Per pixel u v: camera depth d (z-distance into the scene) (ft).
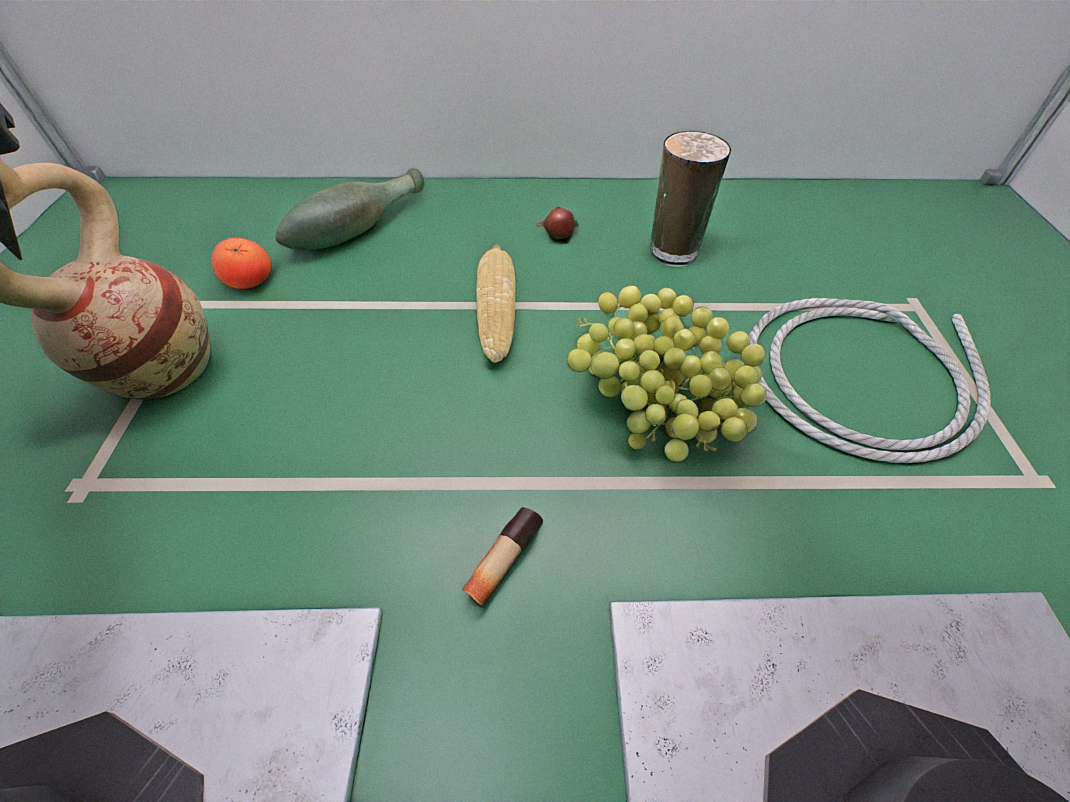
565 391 1.878
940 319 2.158
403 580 1.441
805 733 1.181
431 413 1.804
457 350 1.995
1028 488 1.662
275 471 1.649
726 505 1.604
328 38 2.293
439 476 1.649
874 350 2.038
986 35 2.358
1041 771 1.169
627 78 2.451
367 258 2.343
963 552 1.523
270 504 1.577
